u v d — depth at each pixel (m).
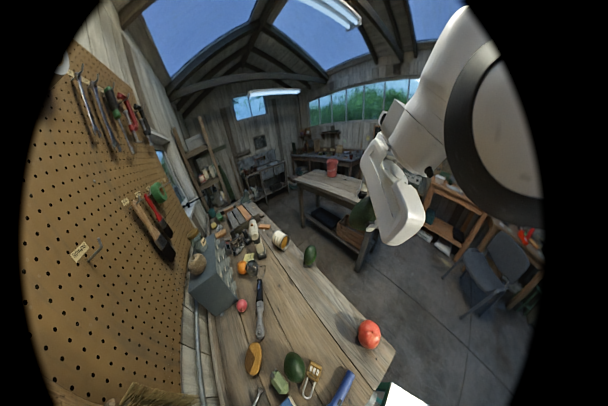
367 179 0.230
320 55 1.598
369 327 0.323
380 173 0.191
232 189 3.194
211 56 1.057
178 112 1.505
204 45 0.889
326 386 0.293
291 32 1.241
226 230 1.094
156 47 0.420
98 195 0.130
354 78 1.660
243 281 0.654
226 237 1.008
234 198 3.172
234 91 2.197
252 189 1.394
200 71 1.248
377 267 1.409
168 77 0.823
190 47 0.755
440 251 1.207
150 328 0.189
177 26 0.428
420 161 0.104
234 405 0.286
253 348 0.400
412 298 1.007
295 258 0.696
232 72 1.964
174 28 0.423
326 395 0.276
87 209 0.100
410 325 0.852
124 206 0.215
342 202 1.262
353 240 1.532
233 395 0.308
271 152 3.357
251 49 1.524
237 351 0.413
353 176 2.768
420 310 0.892
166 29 0.375
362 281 1.344
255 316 0.506
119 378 0.077
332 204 2.720
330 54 1.508
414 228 0.134
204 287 0.433
